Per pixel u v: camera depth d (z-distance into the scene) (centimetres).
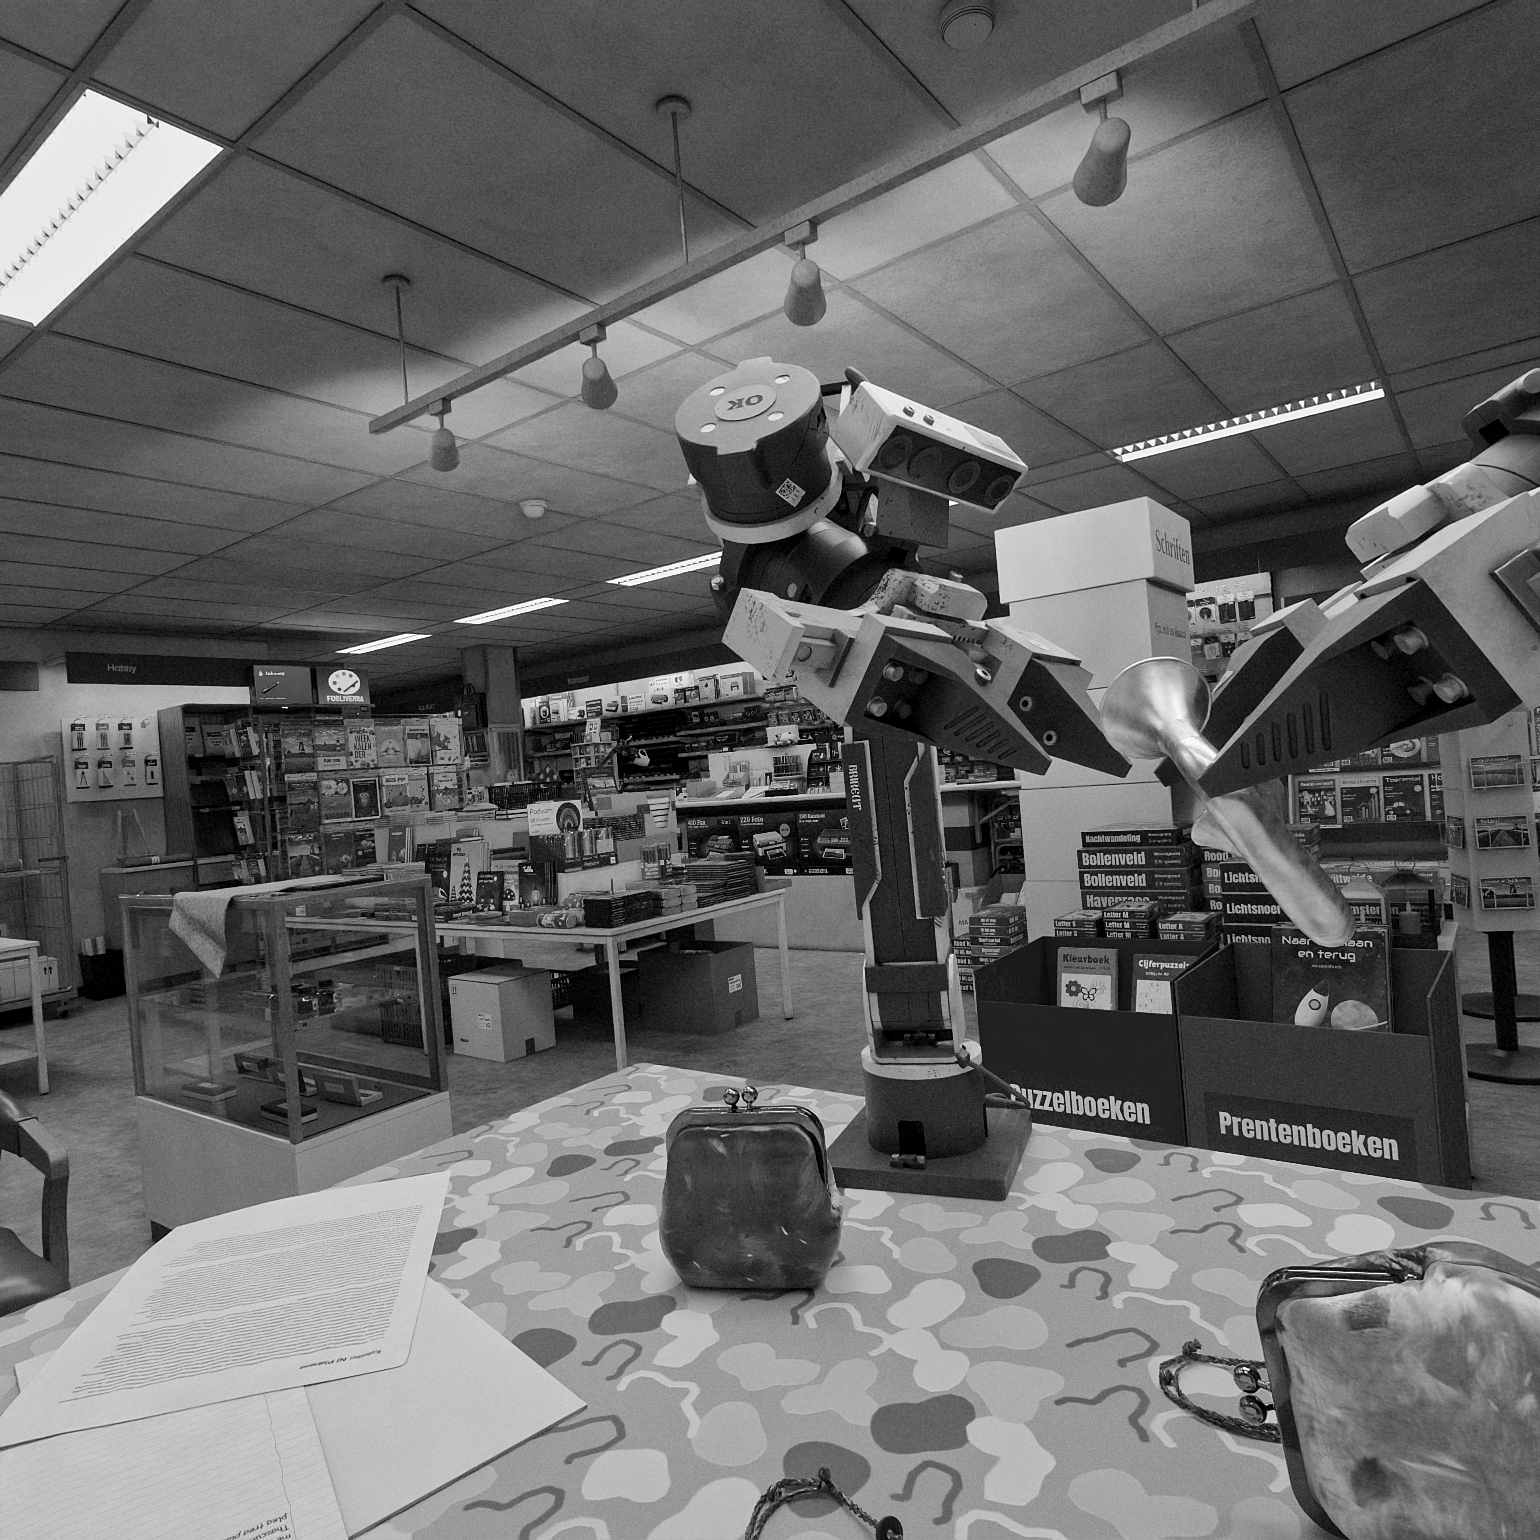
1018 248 288.9
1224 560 648.4
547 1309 60.1
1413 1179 178.8
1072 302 326.8
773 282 296.9
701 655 918.5
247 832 632.7
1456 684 22.4
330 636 841.0
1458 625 22.2
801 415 39.0
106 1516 44.6
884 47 202.6
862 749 72.9
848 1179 73.7
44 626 701.2
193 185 227.9
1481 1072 325.2
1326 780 631.5
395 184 234.9
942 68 210.9
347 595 682.3
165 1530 43.4
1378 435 507.3
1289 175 262.6
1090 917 265.2
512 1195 77.6
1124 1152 76.1
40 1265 167.8
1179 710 30.0
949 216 268.7
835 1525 41.0
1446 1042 190.9
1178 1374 48.4
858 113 223.2
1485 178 272.0
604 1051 449.2
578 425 400.5
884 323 330.8
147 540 511.9
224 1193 254.6
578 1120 93.8
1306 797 636.8
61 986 706.0
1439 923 242.9
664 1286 61.6
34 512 452.4
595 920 399.4
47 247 248.7
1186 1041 202.4
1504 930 326.5
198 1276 68.0
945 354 359.2
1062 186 258.7
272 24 184.2
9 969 621.1
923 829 72.5
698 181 243.6
